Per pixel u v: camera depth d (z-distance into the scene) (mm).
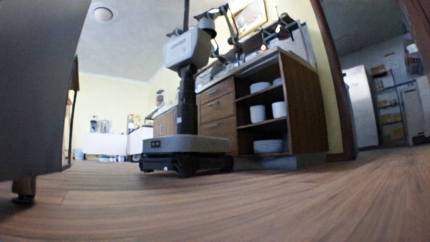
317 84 1628
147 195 501
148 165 1187
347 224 200
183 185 720
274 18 2215
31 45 190
